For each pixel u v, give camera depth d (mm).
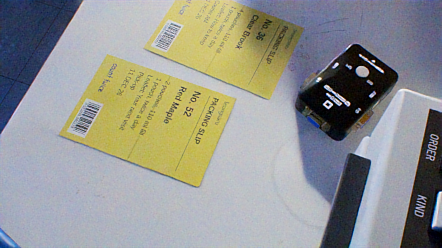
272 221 478
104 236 466
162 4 597
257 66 560
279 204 486
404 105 370
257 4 602
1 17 1697
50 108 526
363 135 525
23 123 517
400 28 593
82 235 465
